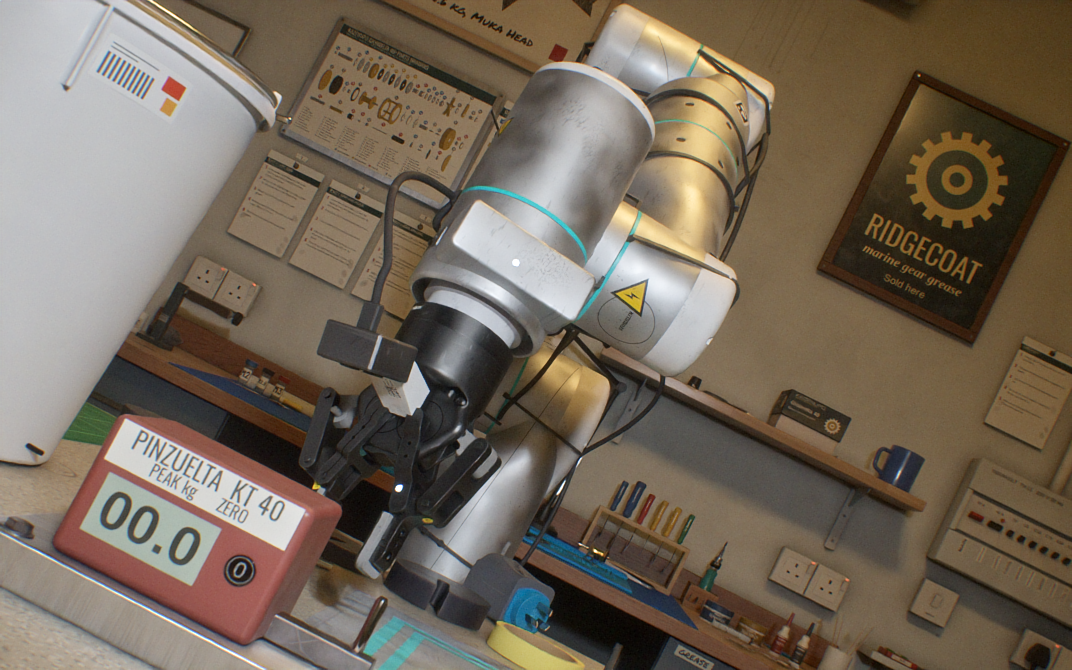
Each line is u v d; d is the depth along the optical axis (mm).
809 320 3345
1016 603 3266
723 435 3323
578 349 3352
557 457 1537
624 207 1040
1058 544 3200
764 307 3351
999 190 3351
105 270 863
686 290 1023
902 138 3370
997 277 3323
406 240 3378
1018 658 3221
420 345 879
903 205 3353
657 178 1111
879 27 3412
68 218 828
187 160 878
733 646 2577
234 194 3411
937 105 3375
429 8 3432
